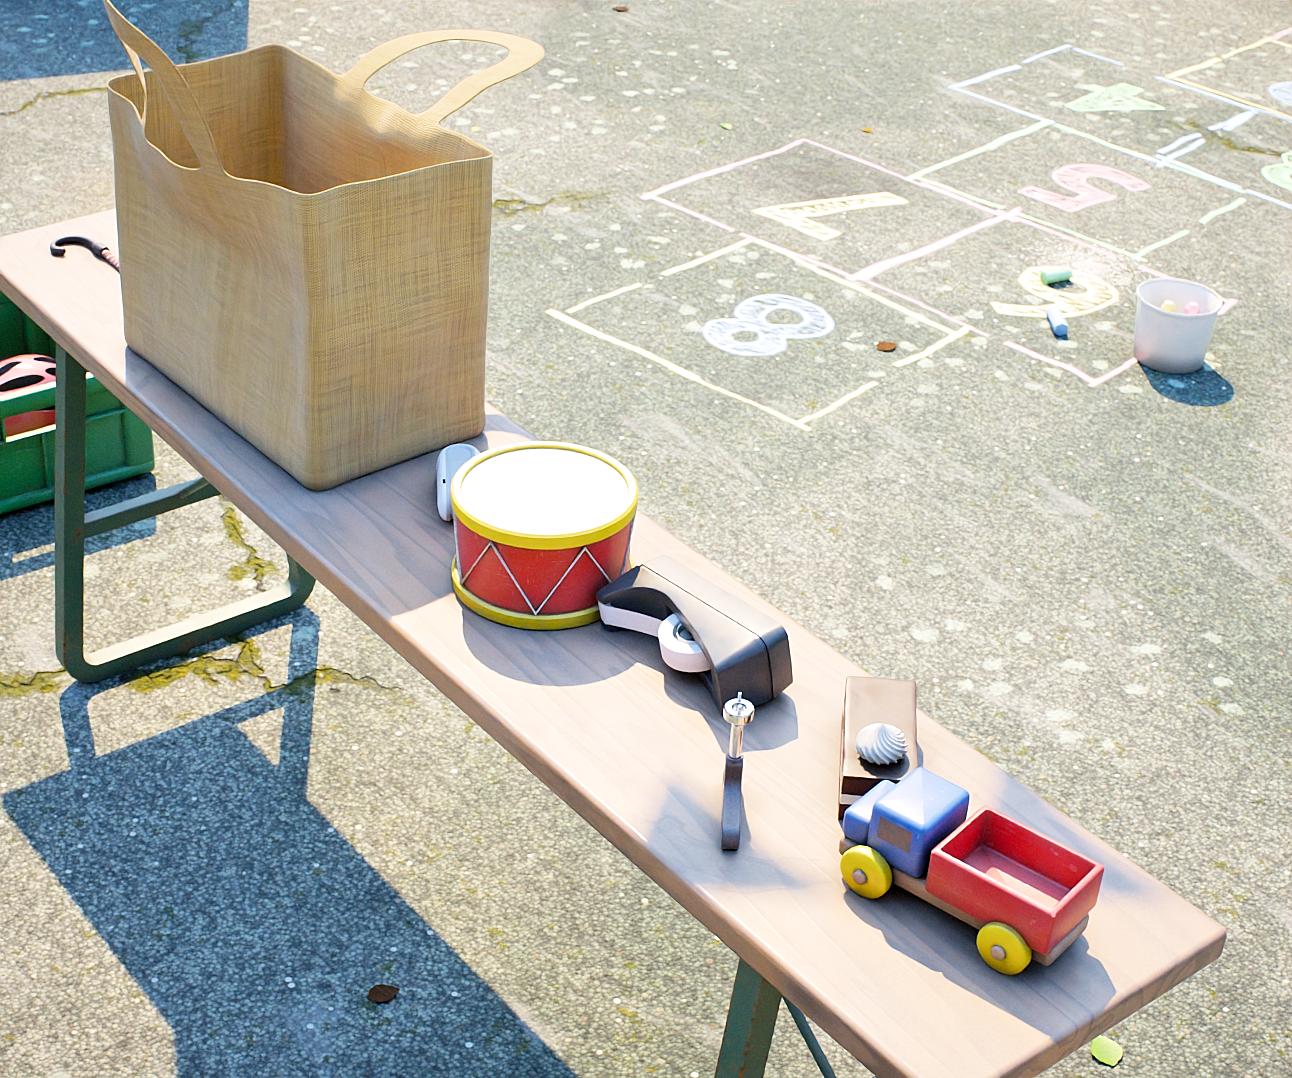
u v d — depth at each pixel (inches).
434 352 71.82
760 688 61.52
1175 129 156.95
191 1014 75.44
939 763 60.22
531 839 84.72
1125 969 53.15
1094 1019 51.77
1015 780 59.69
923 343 123.91
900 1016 51.50
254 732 89.83
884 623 98.88
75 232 88.88
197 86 76.78
